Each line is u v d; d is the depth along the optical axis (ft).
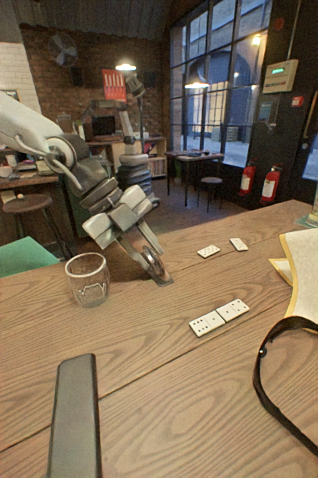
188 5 10.607
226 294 1.194
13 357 0.910
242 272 1.356
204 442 0.655
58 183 6.655
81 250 7.574
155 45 13.328
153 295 1.203
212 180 9.888
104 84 12.969
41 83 11.683
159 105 14.974
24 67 11.115
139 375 0.832
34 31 10.719
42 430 0.701
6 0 6.076
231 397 0.757
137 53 13.071
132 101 14.094
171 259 1.503
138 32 12.503
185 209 10.639
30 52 10.976
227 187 11.277
